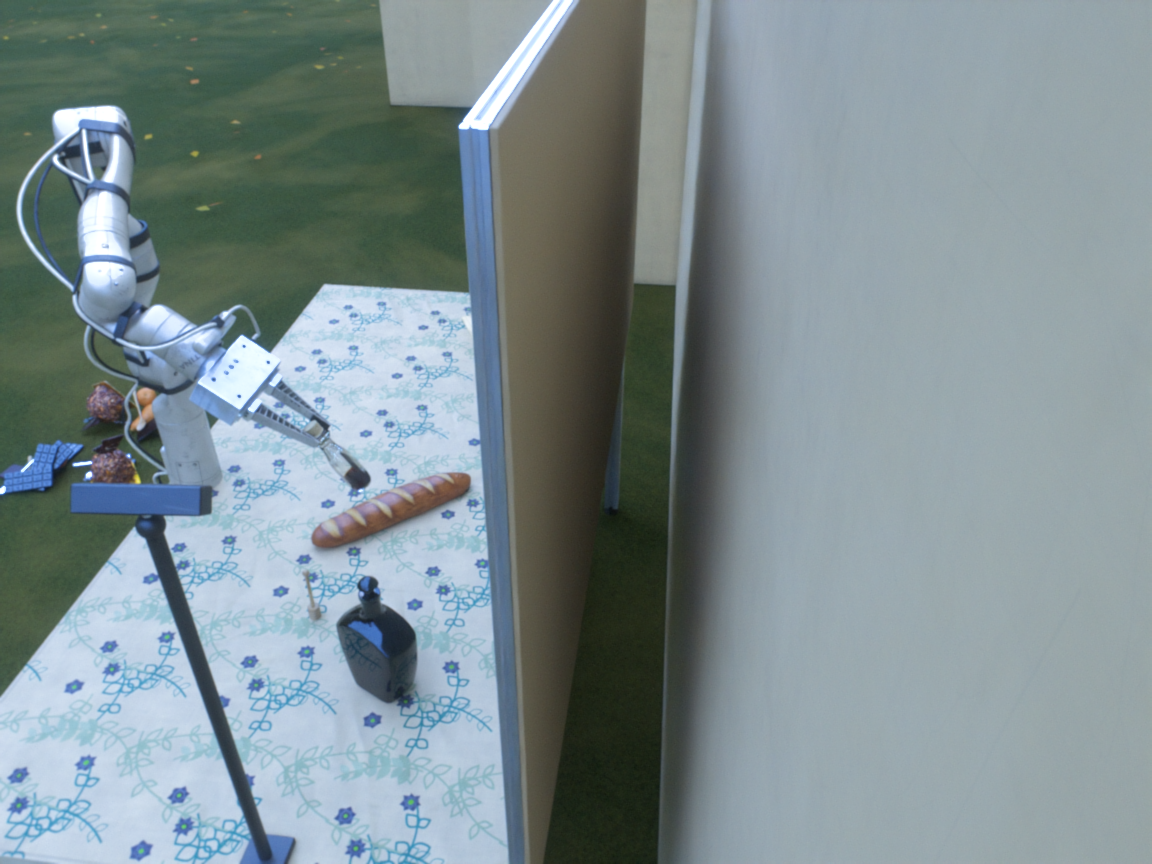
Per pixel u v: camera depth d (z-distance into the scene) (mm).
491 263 633
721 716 776
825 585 374
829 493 378
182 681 1468
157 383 1710
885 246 310
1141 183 146
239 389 1369
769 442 578
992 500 200
